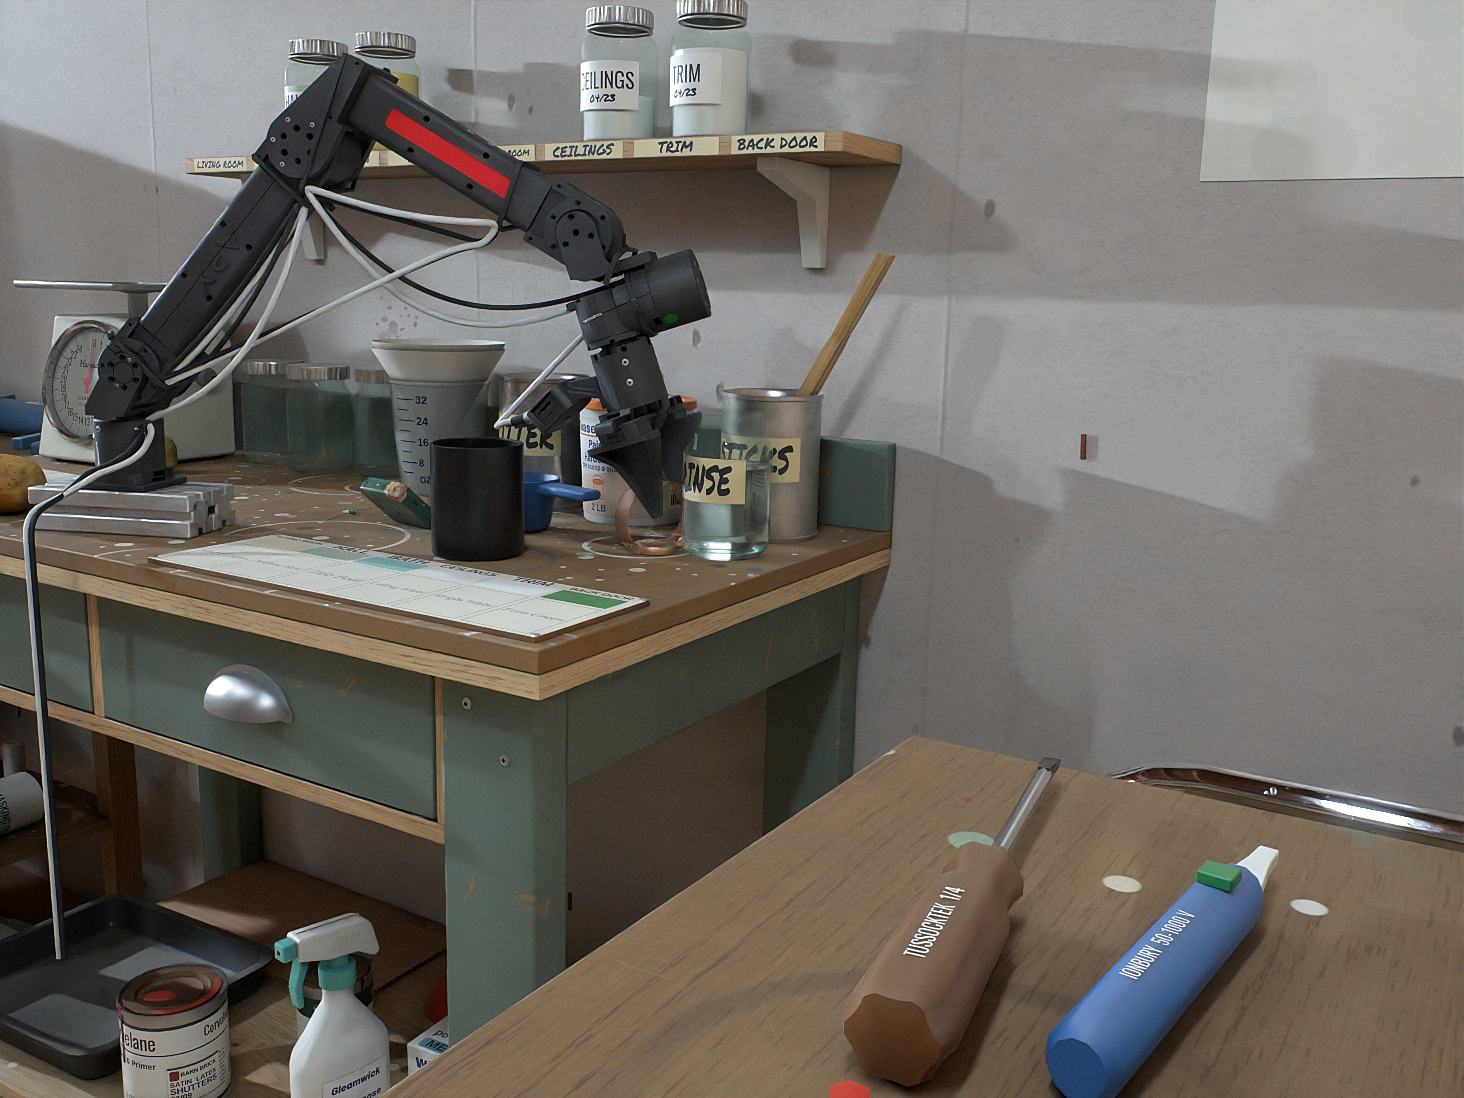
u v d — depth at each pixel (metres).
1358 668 1.128
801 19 1.310
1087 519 1.233
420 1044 1.374
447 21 1.547
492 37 1.516
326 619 0.975
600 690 0.985
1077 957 0.363
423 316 1.637
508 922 0.965
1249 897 0.368
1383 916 0.392
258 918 1.763
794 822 0.450
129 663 1.168
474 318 1.594
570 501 1.409
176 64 1.808
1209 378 1.157
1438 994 0.349
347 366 1.592
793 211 1.346
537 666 0.872
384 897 1.842
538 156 1.345
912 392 1.307
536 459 1.388
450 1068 0.305
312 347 1.751
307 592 0.997
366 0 1.608
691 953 0.360
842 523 1.346
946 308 1.275
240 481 1.539
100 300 1.978
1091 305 1.201
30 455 1.849
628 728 1.024
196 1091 1.347
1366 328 1.086
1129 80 1.155
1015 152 1.217
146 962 1.649
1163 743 1.227
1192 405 1.168
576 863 1.640
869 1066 0.300
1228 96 1.113
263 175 1.148
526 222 1.134
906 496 1.328
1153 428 1.189
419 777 0.993
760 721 1.463
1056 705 1.277
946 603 1.322
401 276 1.154
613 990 0.340
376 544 1.198
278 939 1.709
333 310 1.719
